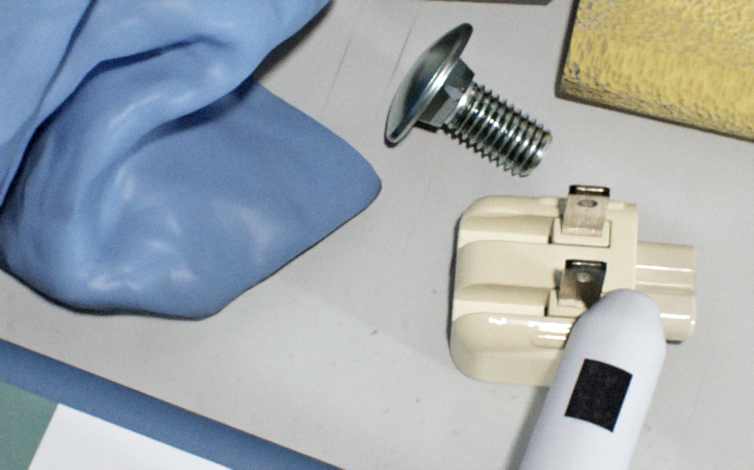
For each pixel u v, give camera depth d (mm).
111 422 314
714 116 377
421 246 377
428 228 379
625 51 377
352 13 397
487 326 353
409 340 370
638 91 377
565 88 381
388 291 374
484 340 354
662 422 364
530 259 357
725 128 380
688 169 384
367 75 392
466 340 355
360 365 368
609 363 335
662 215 380
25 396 314
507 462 361
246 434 317
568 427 331
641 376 336
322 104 389
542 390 366
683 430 363
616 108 389
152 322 372
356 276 375
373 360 369
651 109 380
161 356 369
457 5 398
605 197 345
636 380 335
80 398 315
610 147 385
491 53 393
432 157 385
